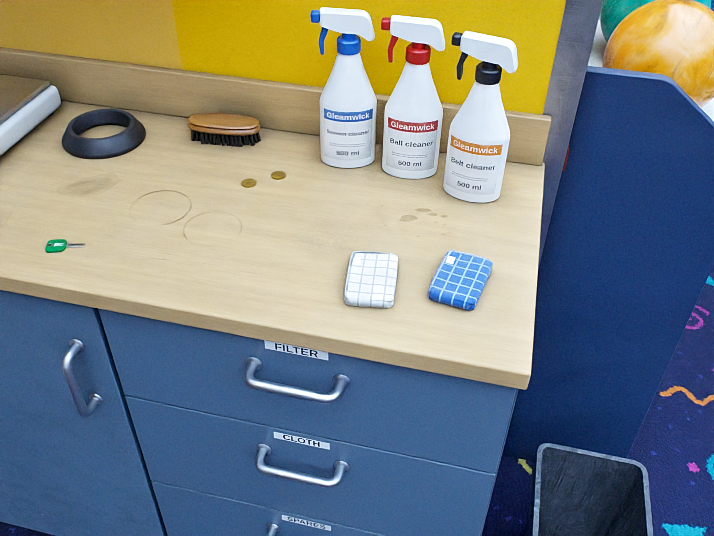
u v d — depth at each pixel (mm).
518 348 890
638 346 1486
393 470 1079
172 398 1098
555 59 1114
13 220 1078
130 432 1191
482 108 1033
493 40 983
